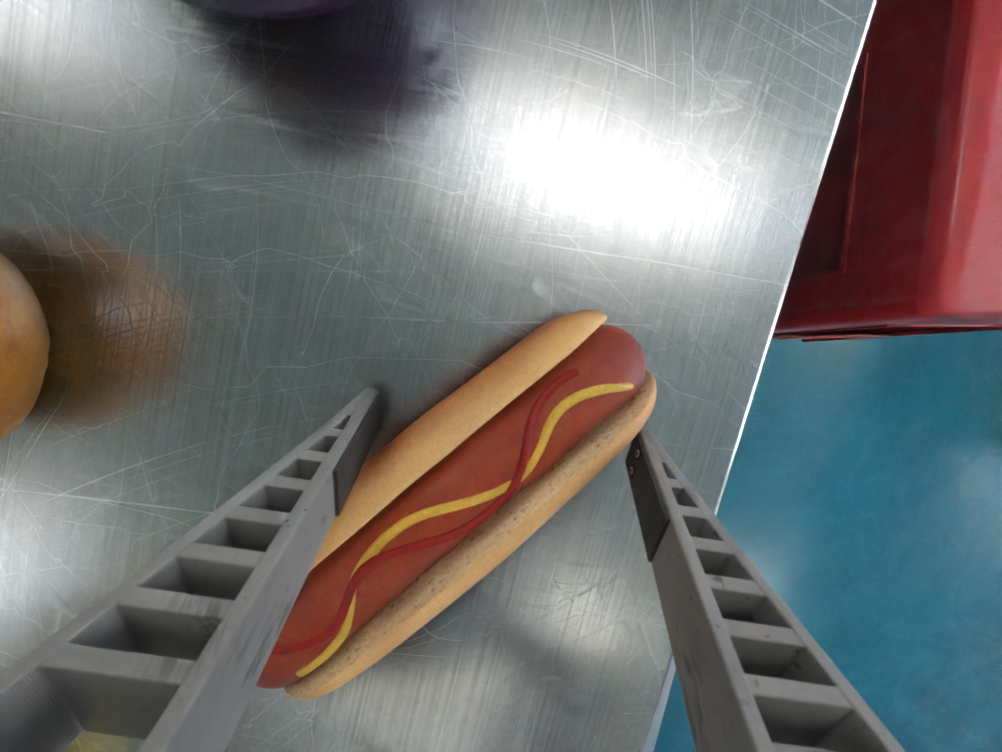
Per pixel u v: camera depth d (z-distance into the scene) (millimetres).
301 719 165
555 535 164
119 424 145
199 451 148
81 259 137
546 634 169
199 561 84
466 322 150
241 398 147
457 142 142
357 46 136
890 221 400
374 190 142
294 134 138
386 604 134
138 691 68
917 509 1073
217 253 140
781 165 153
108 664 67
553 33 140
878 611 1103
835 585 1081
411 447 127
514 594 166
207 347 144
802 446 1022
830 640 1102
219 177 137
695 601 93
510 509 136
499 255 148
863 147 421
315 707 165
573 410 126
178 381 145
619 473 163
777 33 147
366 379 150
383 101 139
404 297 147
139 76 132
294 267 143
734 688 77
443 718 170
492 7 138
